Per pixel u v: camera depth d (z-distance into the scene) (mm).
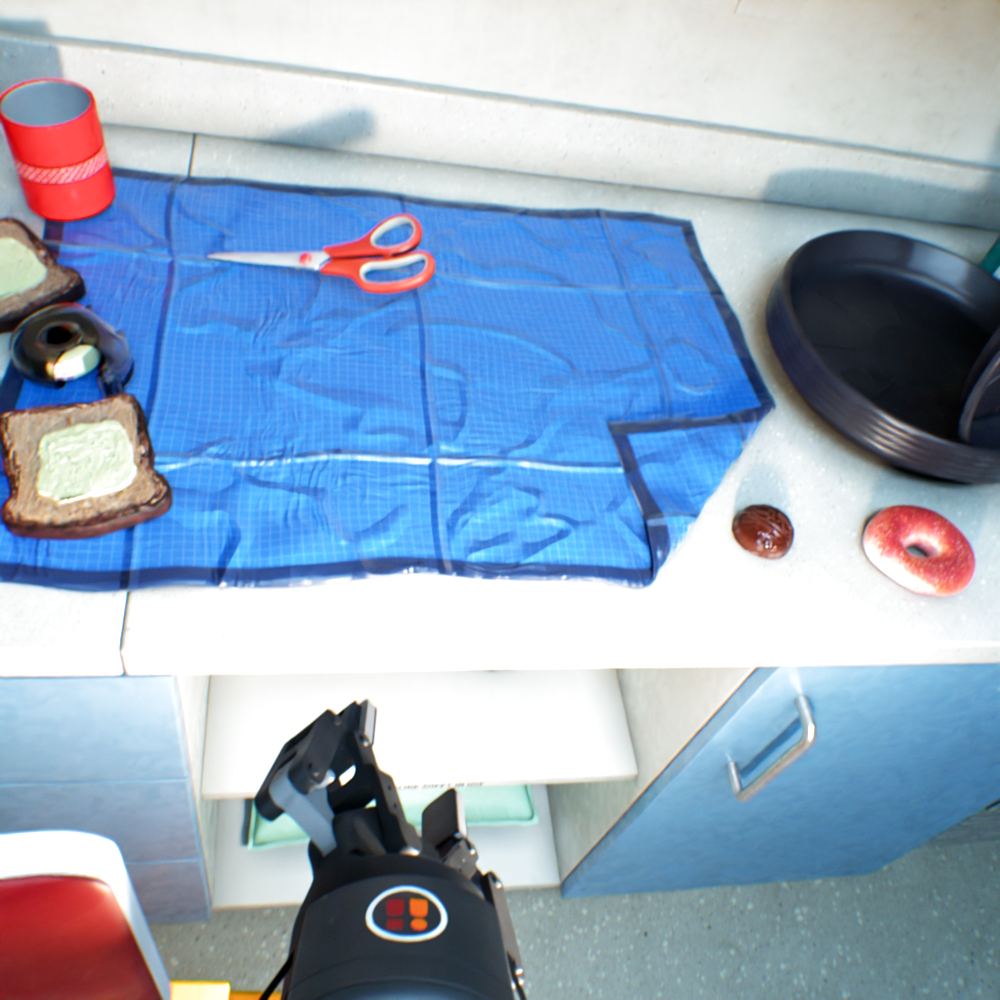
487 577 700
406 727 1041
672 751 979
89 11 868
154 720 715
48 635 602
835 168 1093
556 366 862
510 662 688
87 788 807
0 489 657
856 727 918
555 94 997
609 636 693
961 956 1529
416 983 235
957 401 907
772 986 1437
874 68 1016
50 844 158
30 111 816
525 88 987
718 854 1245
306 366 793
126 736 732
